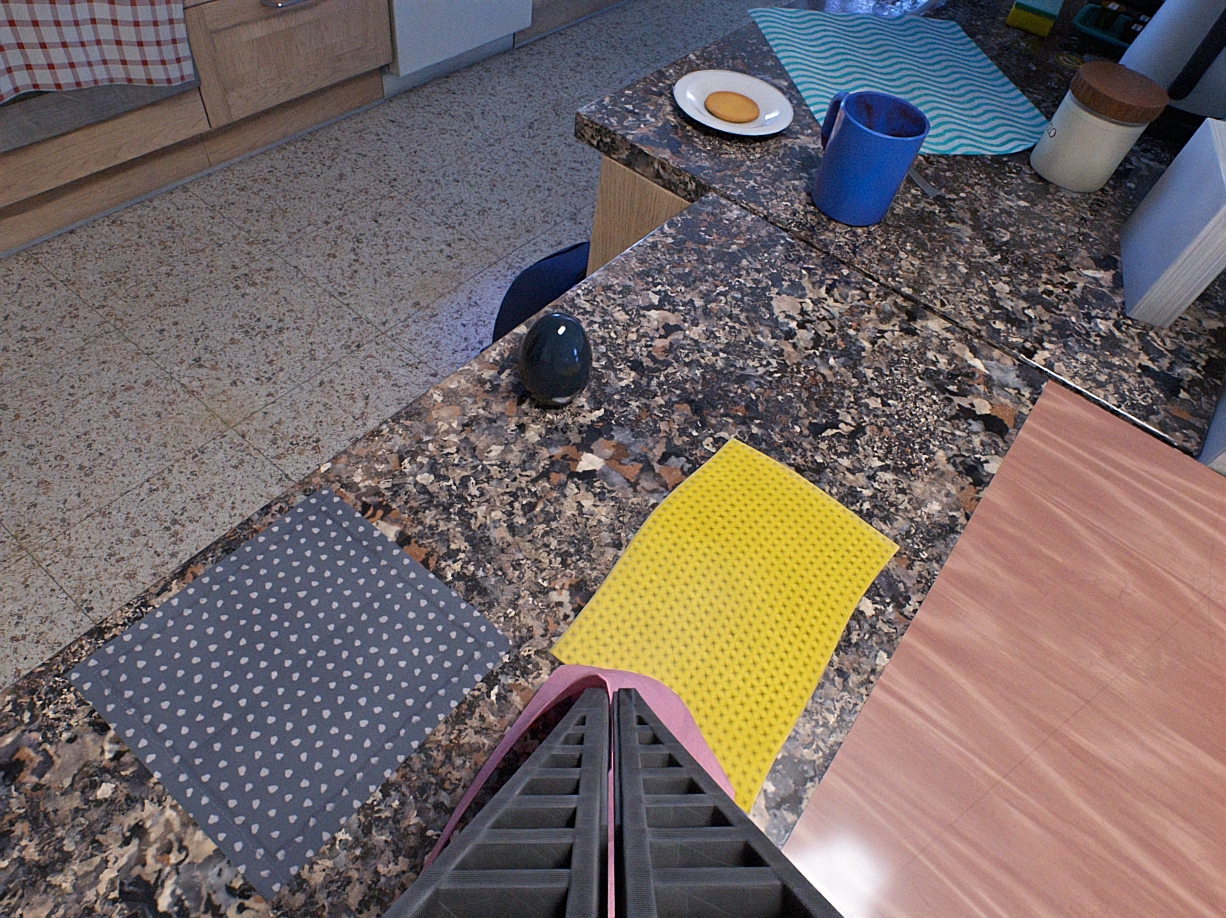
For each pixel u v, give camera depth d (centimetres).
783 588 45.5
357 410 164.6
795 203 73.1
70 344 164.7
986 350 62.0
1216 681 45.8
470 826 9.9
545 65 269.3
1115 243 76.8
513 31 257.5
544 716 39.1
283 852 33.8
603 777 11.8
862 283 65.2
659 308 59.6
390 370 172.8
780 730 40.2
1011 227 75.9
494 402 51.4
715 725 39.9
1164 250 66.9
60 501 142.0
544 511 46.7
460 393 51.5
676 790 11.6
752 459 51.3
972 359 61.1
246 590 40.8
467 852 9.2
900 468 52.9
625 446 50.7
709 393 54.7
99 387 158.9
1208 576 50.6
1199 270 64.2
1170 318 68.0
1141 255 70.9
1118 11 109.5
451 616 41.6
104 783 34.5
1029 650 45.3
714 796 10.8
